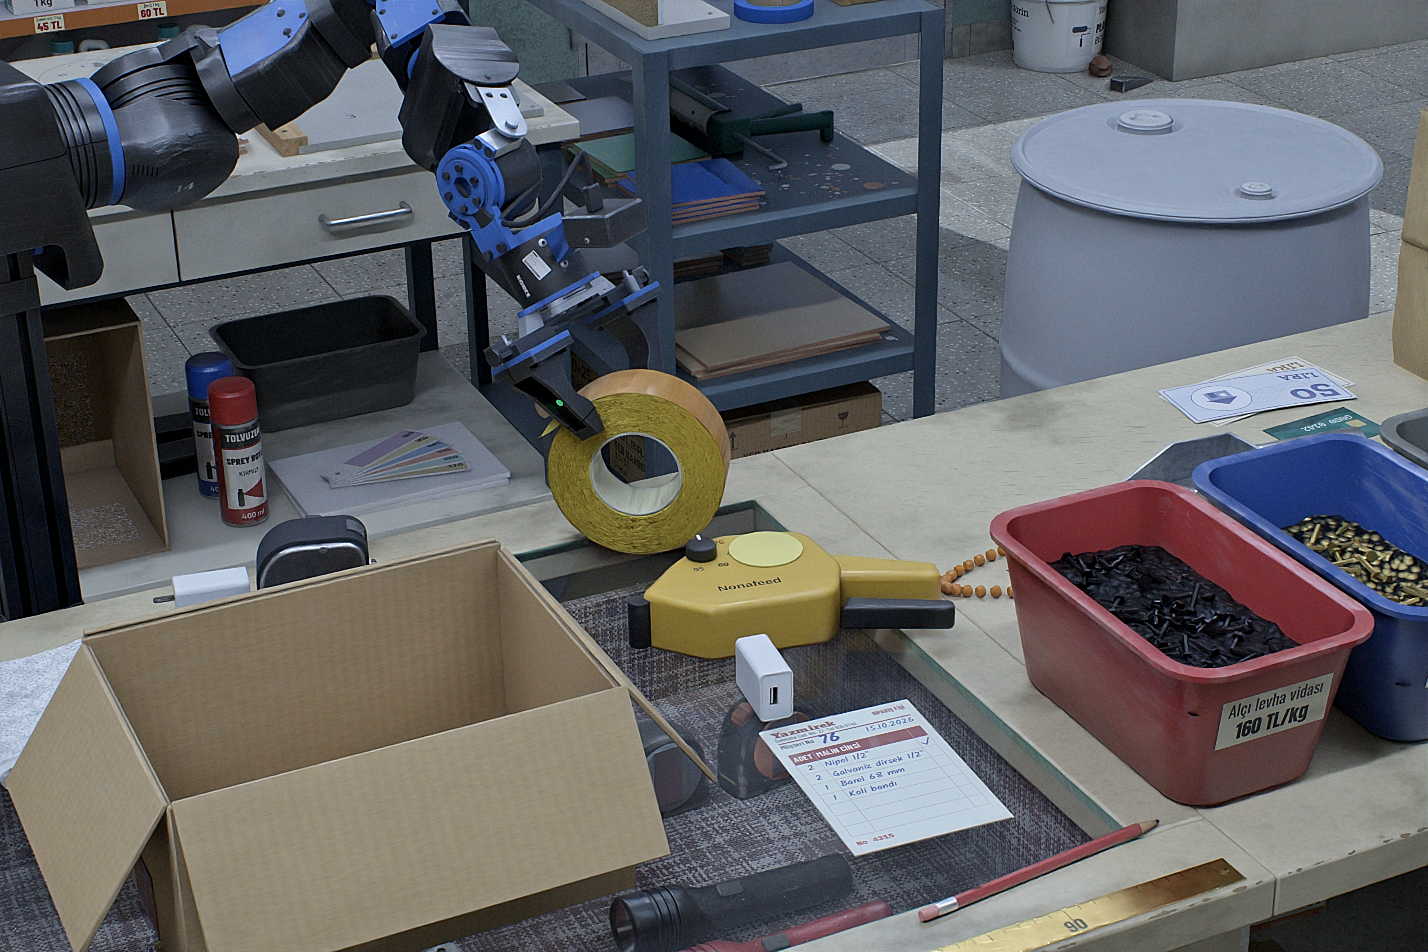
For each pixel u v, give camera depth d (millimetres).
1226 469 1666
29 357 1885
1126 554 1620
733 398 3445
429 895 1303
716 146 3644
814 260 4885
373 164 3173
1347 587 1511
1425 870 2234
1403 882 2218
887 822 1481
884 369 3540
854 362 3518
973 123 5655
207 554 3361
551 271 1734
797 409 3553
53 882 1339
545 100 3361
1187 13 5854
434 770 1317
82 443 3572
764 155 3604
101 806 1327
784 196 3442
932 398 3594
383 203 3222
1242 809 1488
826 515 1849
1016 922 1390
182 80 1876
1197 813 1485
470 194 1739
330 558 1670
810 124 3631
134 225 3085
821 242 4975
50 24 4734
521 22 5580
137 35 5172
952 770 1532
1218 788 1479
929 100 3389
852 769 1535
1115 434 1970
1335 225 3051
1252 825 1473
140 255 3104
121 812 1306
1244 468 1673
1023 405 2023
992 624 1696
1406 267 2047
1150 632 1527
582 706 1353
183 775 1492
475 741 1328
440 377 3891
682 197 3361
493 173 1718
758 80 5909
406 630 1522
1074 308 3100
